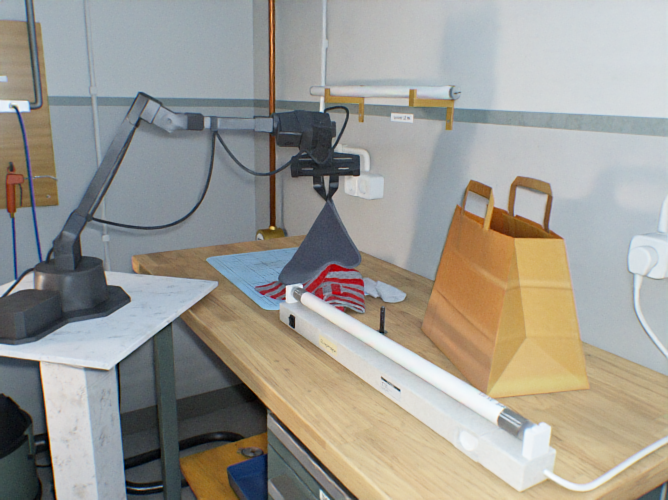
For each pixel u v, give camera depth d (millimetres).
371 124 1619
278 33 2008
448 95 1203
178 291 1243
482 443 726
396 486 690
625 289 1038
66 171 1950
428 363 844
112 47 1936
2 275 1921
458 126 1338
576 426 825
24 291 1061
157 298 1198
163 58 2029
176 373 2338
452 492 682
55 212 1962
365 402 877
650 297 1001
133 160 2056
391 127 1546
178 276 1452
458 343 995
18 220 1908
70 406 1159
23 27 1775
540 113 1145
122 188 2059
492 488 690
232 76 2174
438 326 1084
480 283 929
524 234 1010
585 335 1119
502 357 901
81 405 1152
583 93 1061
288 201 2097
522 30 1157
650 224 985
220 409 2486
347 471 739
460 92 1195
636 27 964
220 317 1195
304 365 992
